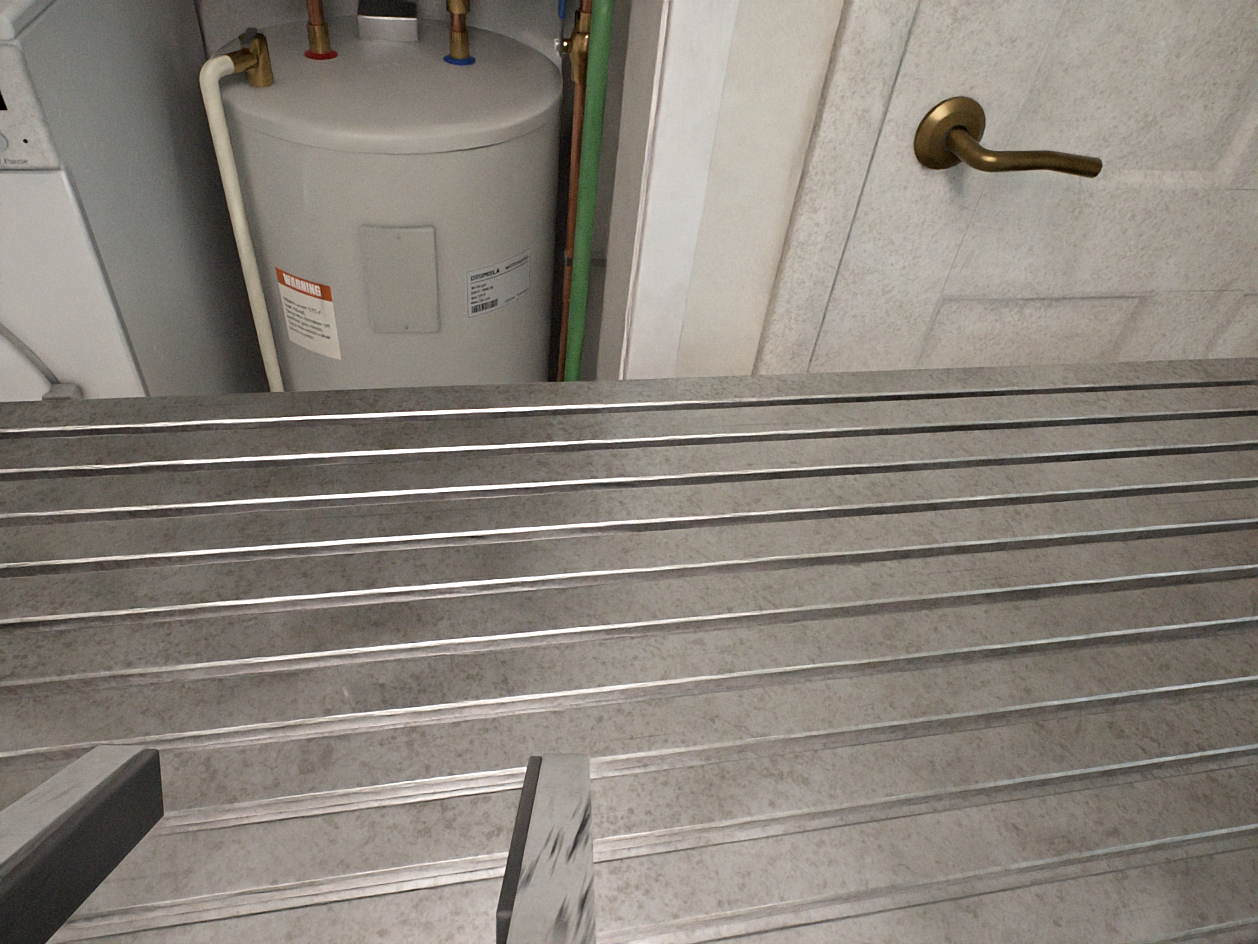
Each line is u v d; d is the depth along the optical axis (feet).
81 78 2.900
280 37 4.217
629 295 2.702
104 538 1.639
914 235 2.750
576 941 0.262
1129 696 1.605
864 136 2.427
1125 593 1.788
